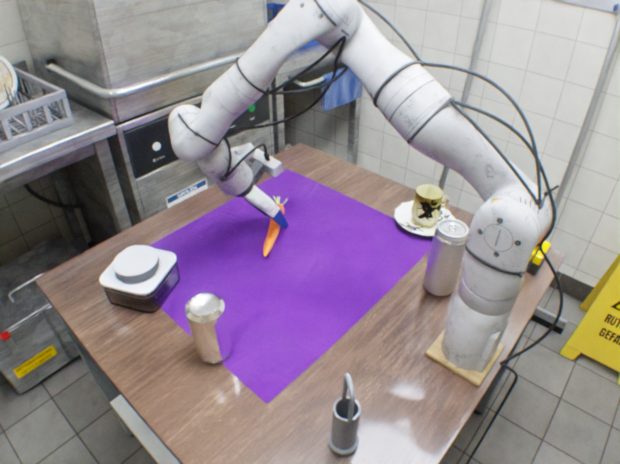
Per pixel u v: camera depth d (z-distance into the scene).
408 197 1.180
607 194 1.537
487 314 0.641
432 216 1.027
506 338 0.792
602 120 1.430
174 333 0.803
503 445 1.309
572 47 1.384
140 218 1.356
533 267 0.919
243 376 0.729
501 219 0.545
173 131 0.724
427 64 0.617
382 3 1.782
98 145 1.152
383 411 0.678
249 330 0.811
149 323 0.821
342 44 0.655
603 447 1.275
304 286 0.905
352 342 0.790
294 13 0.612
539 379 1.504
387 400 0.694
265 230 1.058
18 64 1.414
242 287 0.902
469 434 1.346
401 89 0.587
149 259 0.847
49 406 1.402
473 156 0.598
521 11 1.438
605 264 1.664
